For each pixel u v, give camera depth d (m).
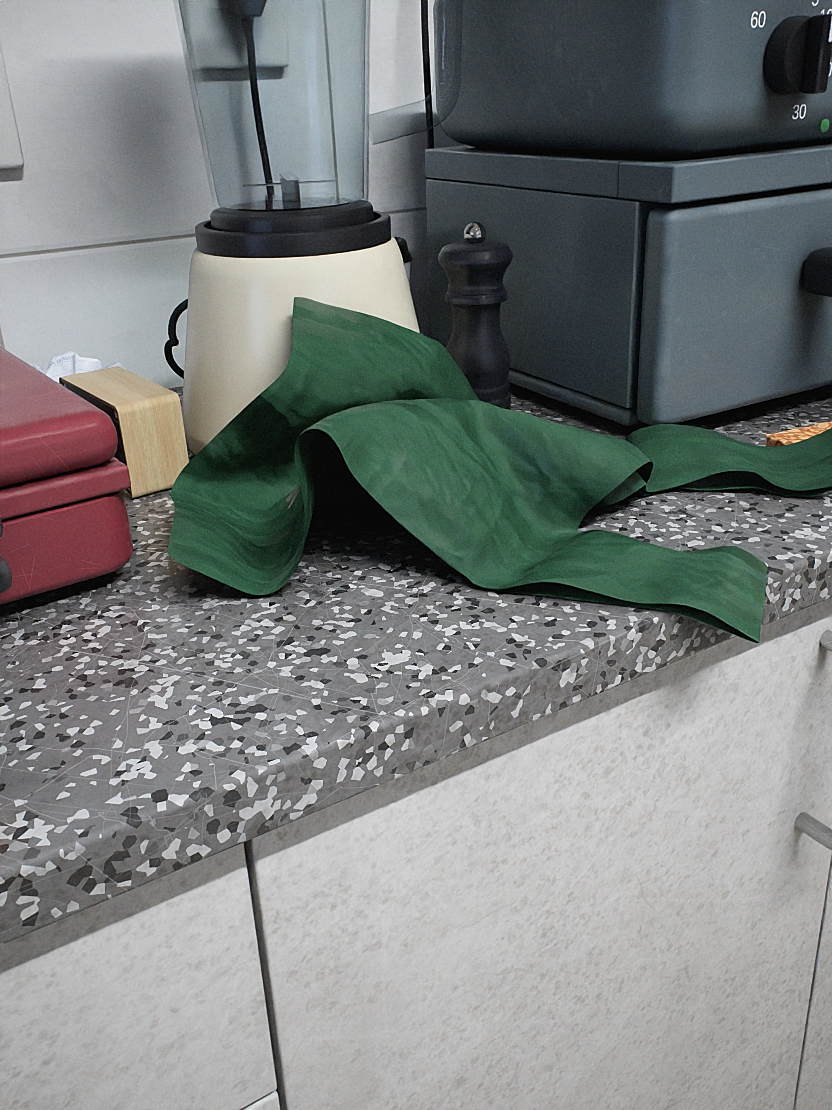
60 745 0.402
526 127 0.718
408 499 0.508
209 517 0.548
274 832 0.413
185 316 0.865
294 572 0.535
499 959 0.521
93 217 0.800
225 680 0.440
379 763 0.411
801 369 0.721
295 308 0.604
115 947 0.390
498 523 0.528
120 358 0.848
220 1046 0.437
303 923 0.439
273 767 0.384
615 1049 0.610
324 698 0.424
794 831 0.636
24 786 0.379
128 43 0.772
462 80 0.764
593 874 0.539
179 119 0.810
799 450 0.629
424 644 0.461
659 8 0.588
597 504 0.587
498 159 0.749
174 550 0.500
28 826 0.359
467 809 0.470
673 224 0.620
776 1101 0.753
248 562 0.534
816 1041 0.756
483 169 0.768
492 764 0.469
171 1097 0.432
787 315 0.695
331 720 0.409
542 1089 0.582
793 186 0.657
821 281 0.670
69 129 0.771
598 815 0.524
